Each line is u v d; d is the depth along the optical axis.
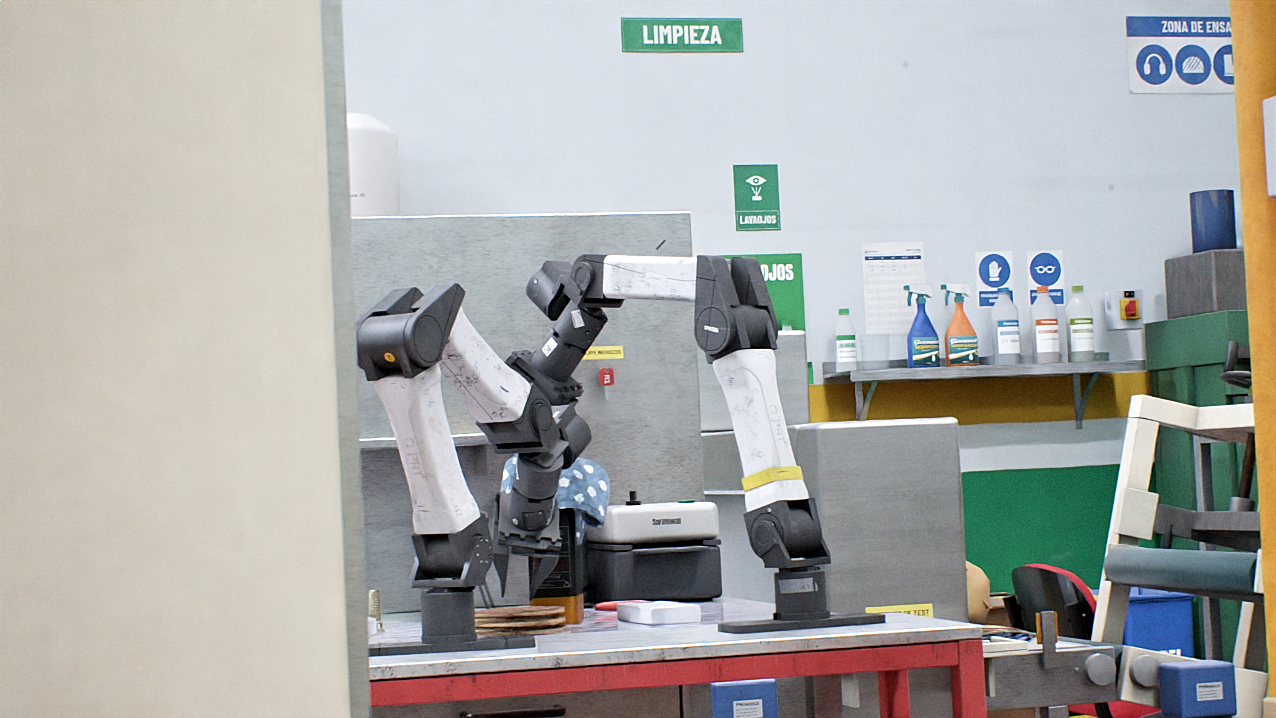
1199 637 7.148
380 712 2.811
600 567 3.491
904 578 3.837
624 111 7.090
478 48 6.980
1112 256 7.495
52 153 1.071
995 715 6.837
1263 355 1.934
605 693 2.886
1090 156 7.494
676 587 3.429
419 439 2.603
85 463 1.067
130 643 1.068
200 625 1.077
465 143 6.954
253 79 1.097
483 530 2.666
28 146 1.068
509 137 6.991
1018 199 7.419
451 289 2.621
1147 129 7.553
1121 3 7.552
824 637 2.605
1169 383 7.343
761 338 2.818
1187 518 4.836
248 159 1.094
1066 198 7.464
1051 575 5.590
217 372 1.085
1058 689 4.032
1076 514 7.414
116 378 1.073
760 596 4.603
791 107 7.233
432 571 2.661
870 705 3.810
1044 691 4.025
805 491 2.778
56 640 1.060
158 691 1.071
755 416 2.773
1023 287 7.407
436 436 2.615
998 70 7.425
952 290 7.179
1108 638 4.804
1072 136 7.481
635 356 3.638
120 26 1.082
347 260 1.144
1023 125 7.437
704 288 2.804
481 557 2.646
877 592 3.824
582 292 2.967
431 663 2.497
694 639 2.637
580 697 2.877
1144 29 7.566
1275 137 1.892
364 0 6.897
